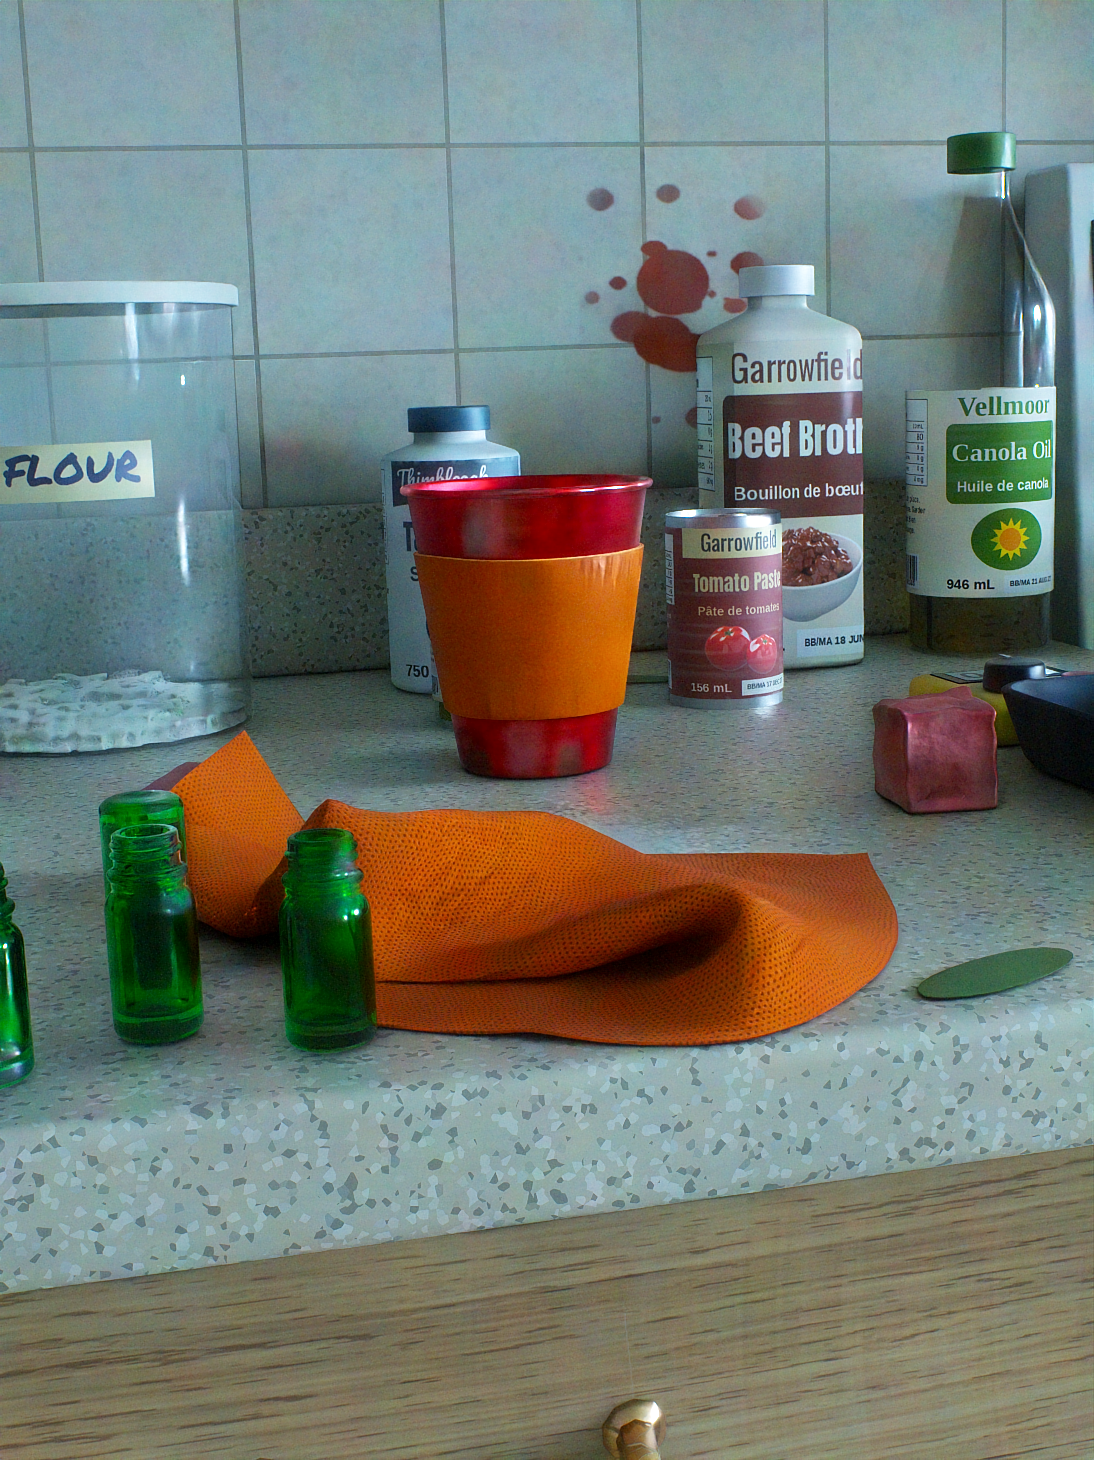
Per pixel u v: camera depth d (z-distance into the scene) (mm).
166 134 970
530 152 1015
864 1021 452
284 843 589
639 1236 477
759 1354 491
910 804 656
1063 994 466
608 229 1032
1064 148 1085
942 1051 449
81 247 970
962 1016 454
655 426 1057
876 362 1080
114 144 965
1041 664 774
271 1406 462
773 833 638
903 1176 492
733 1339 489
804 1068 441
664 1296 482
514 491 696
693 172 1037
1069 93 1080
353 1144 418
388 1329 466
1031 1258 506
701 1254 482
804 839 628
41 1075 435
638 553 734
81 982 503
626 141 1026
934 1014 456
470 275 1018
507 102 1008
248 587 1003
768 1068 439
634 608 744
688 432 1062
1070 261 1023
